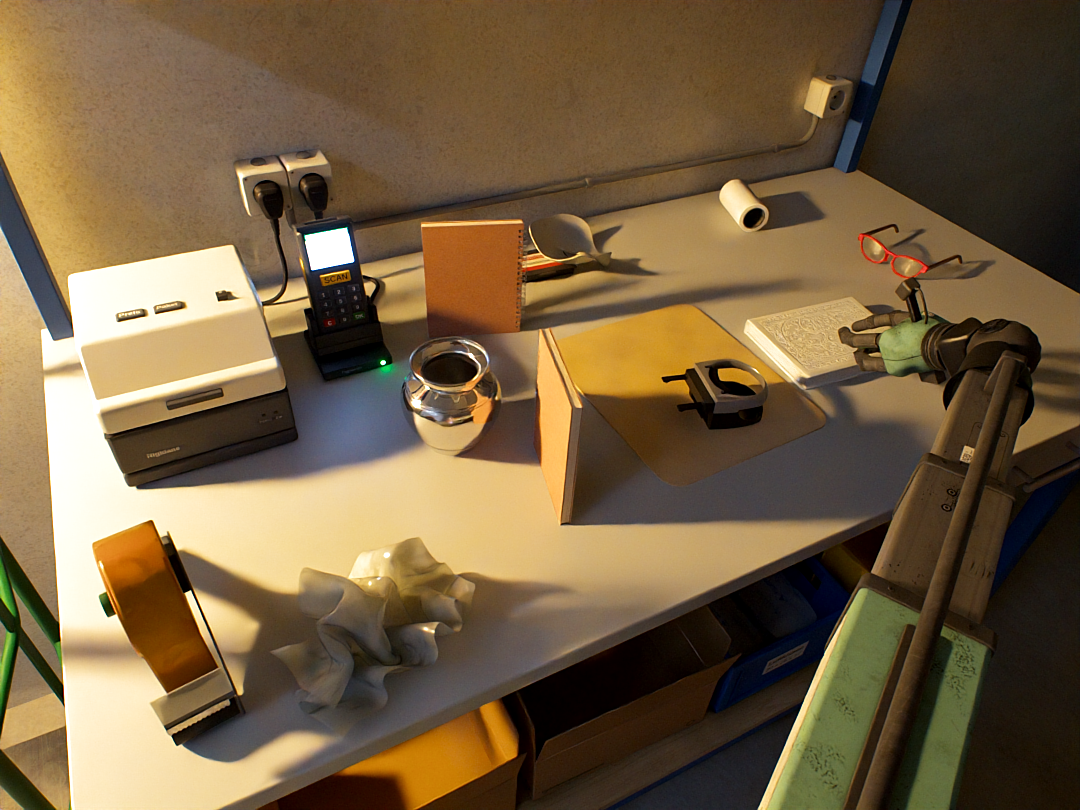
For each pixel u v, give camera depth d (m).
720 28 1.361
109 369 0.839
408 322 1.183
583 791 1.324
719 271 1.345
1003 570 1.558
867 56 1.566
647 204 1.535
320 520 0.884
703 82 1.416
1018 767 1.588
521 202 1.391
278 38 1.043
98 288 0.912
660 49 1.331
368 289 1.245
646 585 0.841
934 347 0.929
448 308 1.127
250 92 1.068
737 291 1.299
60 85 0.961
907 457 1.015
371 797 1.291
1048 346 1.225
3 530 1.310
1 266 1.057
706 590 0.840
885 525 1.752
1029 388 0.770
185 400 0.854
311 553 0.849
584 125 1.354
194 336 0.873
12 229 0.990
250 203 1.111
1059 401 1.121
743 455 0.998
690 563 0.866
